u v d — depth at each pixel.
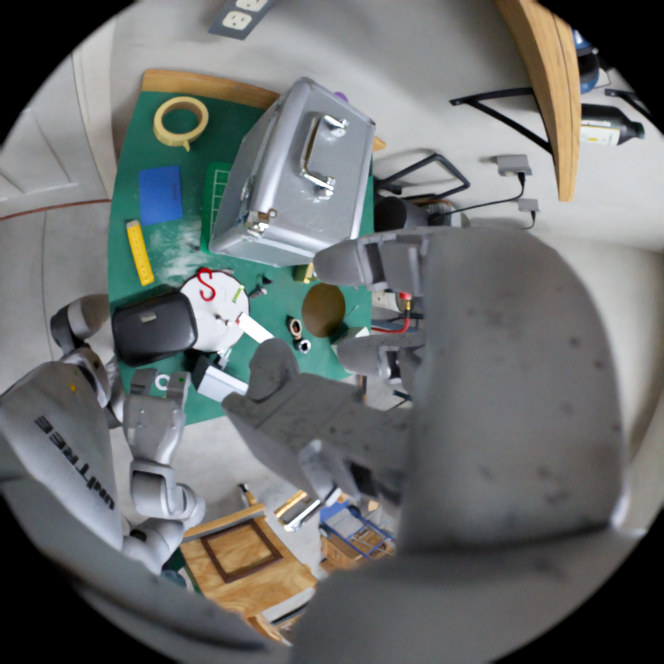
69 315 0.312
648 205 0.297
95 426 0.216
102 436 0.226
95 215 0.693
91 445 0.169
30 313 0.506
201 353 0.409
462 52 0.195
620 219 0.545
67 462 0.110
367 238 0.111
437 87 0.313
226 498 1.350
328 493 0.056
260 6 0.107
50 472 0.081
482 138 0.467
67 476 0.100
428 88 0.323
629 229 0.577
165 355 0.330
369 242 0.111
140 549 0.142
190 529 0.939
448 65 0.239
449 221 0.780
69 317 0.312
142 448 0.201
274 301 0.498
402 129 0.511
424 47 0.208
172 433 0.231
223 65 0.244
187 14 0.096
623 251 0.847
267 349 0.097
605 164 0.296
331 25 0.180
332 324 0.612
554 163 0.247
